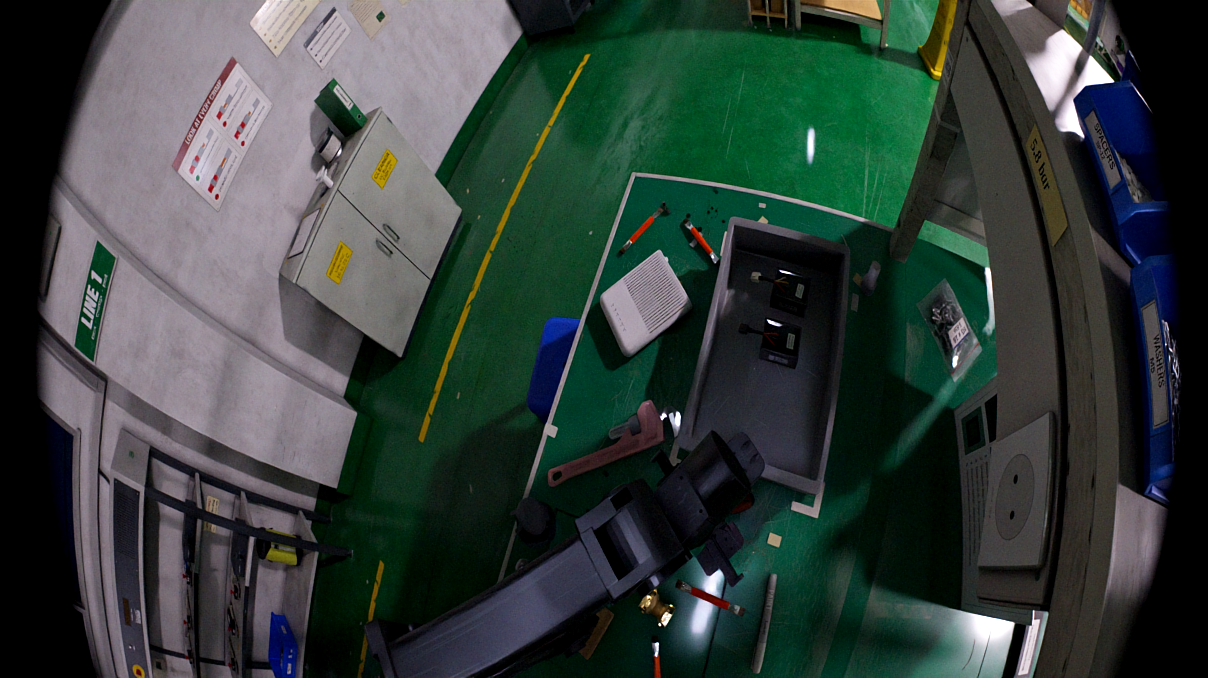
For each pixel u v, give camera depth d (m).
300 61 1.280
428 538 1.681
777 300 0.615
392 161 1.726
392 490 1.864
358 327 1.750
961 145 0.346
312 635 1.775
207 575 1.018
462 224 2.345
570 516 0.660
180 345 0.838
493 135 2.591
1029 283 0.141
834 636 0.437
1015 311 0.163
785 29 1.972
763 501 0.555
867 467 0.503
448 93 2.376
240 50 0.890
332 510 2.027
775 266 0.663
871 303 0.578
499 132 2.573
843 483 0.512
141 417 0.674
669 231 0.779
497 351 1.881
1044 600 0.069
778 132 1.720
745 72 1.942
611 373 0.722
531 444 1.647
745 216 0.727
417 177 1.912
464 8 2.228
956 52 0.233
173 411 0.805
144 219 0.596
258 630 1.364
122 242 0.469
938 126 0.328
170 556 0.762
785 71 1.846
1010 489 0.134
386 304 1.903
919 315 0.533
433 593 1.572
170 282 0.834
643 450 0.654
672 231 0.776
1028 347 0.141
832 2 1.682
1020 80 0.117
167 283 0.815
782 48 1.921
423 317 2.196
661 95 2.095
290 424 1.532
